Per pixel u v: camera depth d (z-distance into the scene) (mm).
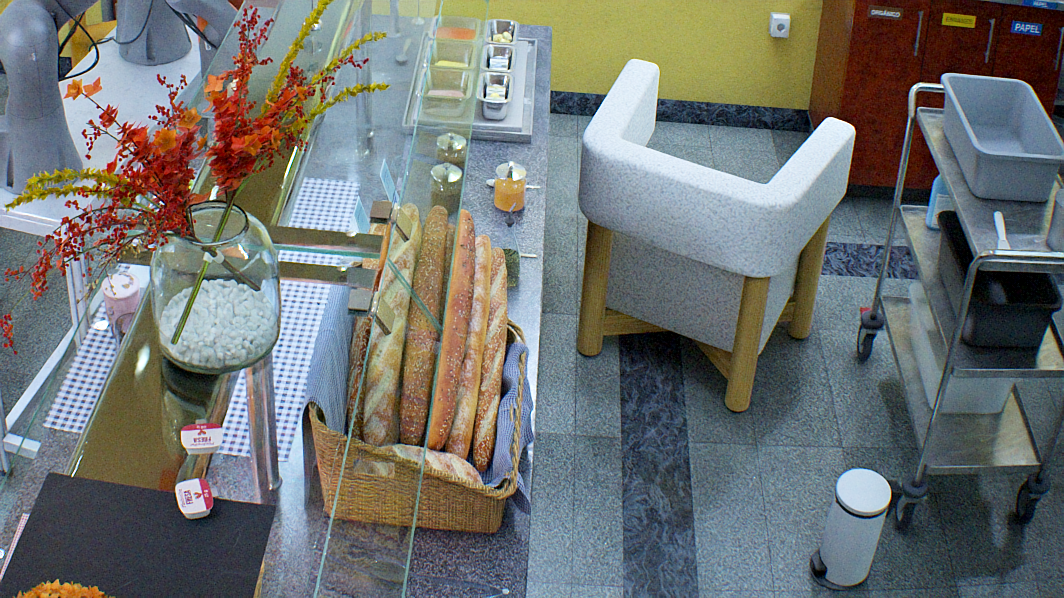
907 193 5175
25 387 4139
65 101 3835
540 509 3736
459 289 2683
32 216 3306
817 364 4290
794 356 4331
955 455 3514
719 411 4099
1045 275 3454
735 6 5487
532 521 3694
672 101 5698
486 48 4002
